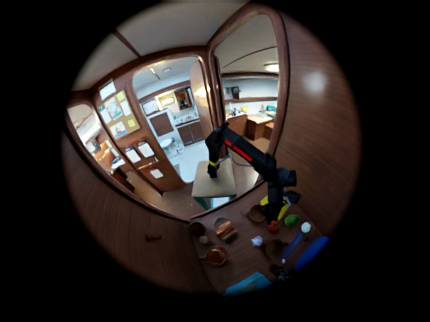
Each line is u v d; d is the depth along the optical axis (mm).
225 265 181
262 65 1227
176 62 869
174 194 1435
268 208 218
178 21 186
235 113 2126
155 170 1144
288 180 211
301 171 293
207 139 356
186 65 1079
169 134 2428
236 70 1640
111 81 397
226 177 612
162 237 124
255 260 171
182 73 1415
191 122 2225
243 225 342
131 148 836
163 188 1427
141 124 785
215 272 152
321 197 175
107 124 571
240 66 1424
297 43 90
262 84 2252
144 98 1553
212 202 1116
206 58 672
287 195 199
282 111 307
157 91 1578
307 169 259
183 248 200
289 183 207
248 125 2372
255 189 499
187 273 99
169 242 169
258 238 242
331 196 125
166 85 1579
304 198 274
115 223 67
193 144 2604
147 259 64
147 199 1352
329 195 136
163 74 1167
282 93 268
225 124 329
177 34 319
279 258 133
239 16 145
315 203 202
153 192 1491
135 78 823
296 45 99
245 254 212
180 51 547
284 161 391
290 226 229
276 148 427
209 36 421
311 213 213
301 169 292
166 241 161
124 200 123
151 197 1392
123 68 400
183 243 225
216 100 929
